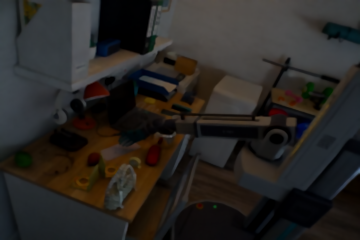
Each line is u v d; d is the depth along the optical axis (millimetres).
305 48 2345
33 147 1226
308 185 910
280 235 1078
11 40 929
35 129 1265
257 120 1072
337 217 2266
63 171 1136
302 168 883
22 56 969
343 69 2343
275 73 2548
